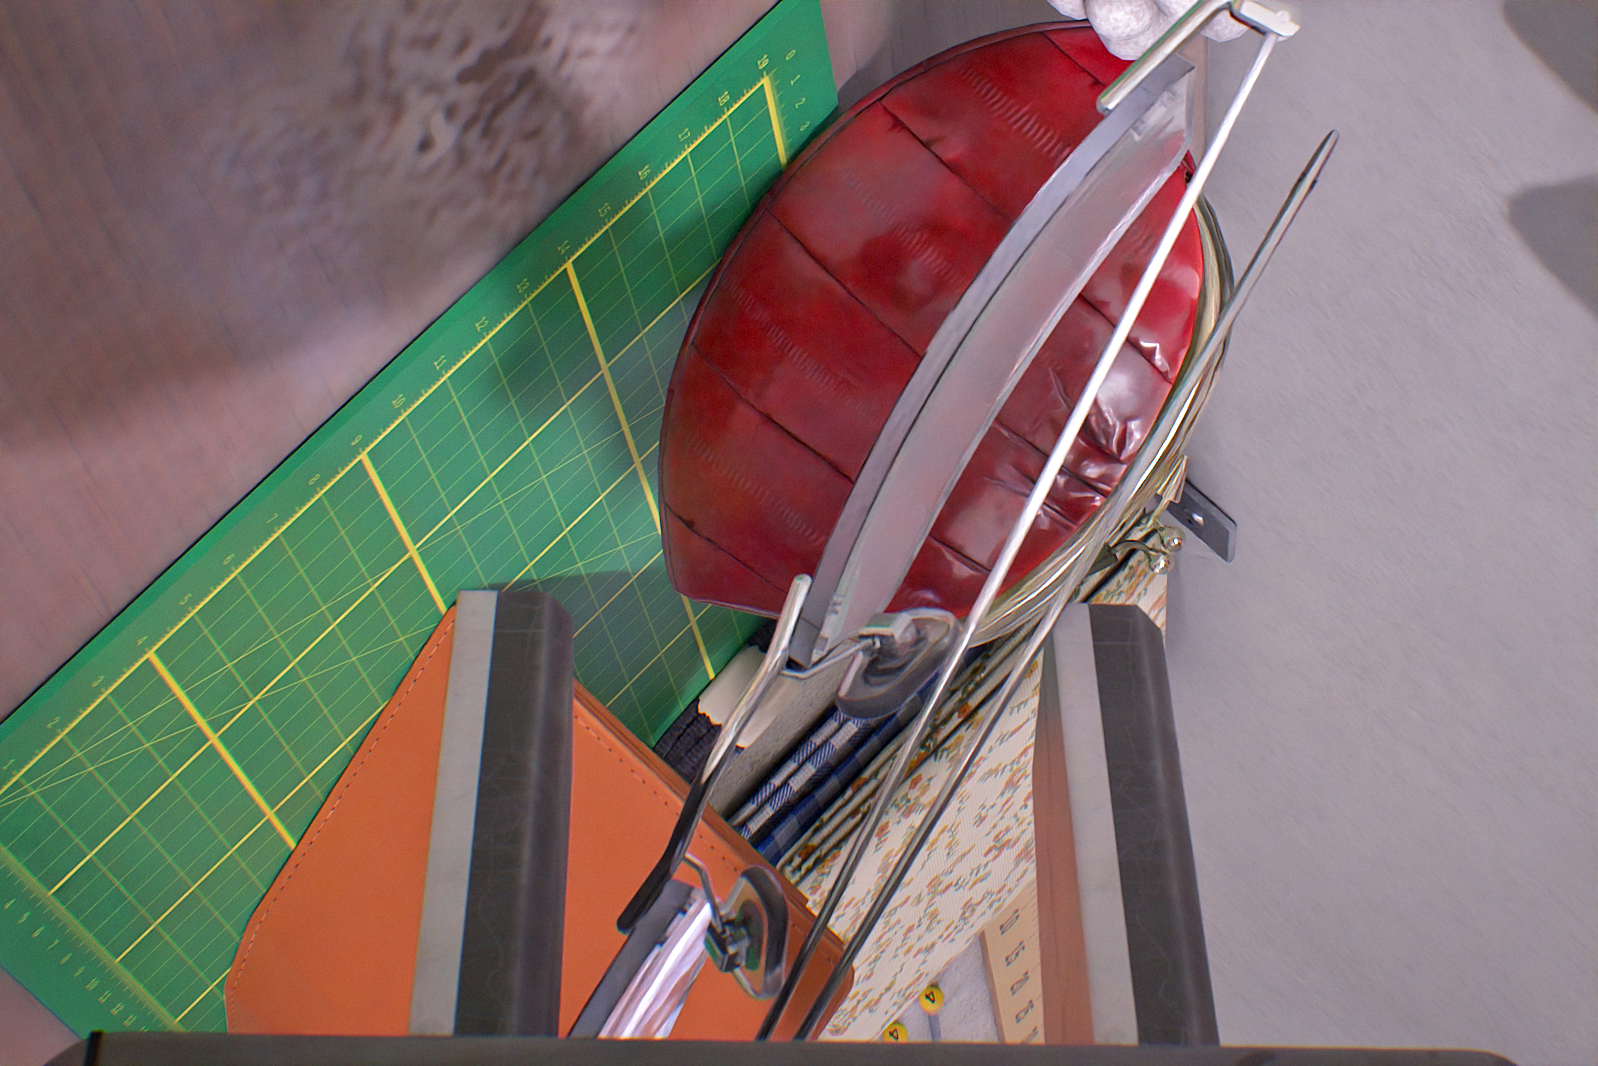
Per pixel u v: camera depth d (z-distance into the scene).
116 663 0.687
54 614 0.665
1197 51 0.922
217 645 0.714
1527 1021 1.417
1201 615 1.357
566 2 0.659
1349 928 1.512
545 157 0.693
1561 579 1.071
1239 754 1.451
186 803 0.750
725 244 0.772
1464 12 0.865
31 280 0.587
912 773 1.181
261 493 0.690
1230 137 1.021
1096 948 0.282
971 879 1.307
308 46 0.605
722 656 0.936
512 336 0.724
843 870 0.315
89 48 0.558
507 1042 0.256
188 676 0.713
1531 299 0.950
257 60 0.596
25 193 0.570
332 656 0.758
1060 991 0.300
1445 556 1.128
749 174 0.759
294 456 0.692
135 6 0.560
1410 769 1.303
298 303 0.658
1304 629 1.280
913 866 1.235
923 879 1.255
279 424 0.682
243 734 0.750
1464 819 1.298
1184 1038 0.275
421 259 0.683
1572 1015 1.368
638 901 0.308
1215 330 0.324
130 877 0.753
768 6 0.723
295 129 0.619
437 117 0.651
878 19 0.766
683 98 0.717
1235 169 1.034
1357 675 1.272
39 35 0.546
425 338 0.700
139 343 0.625
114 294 0.609
